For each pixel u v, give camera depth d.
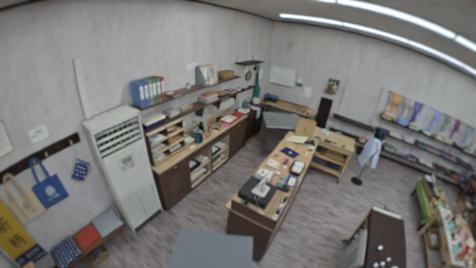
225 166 3.996
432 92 3.149
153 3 1.900
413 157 3.768
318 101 5.081
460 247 1.091
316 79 4.865
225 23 3.190
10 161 1.015
